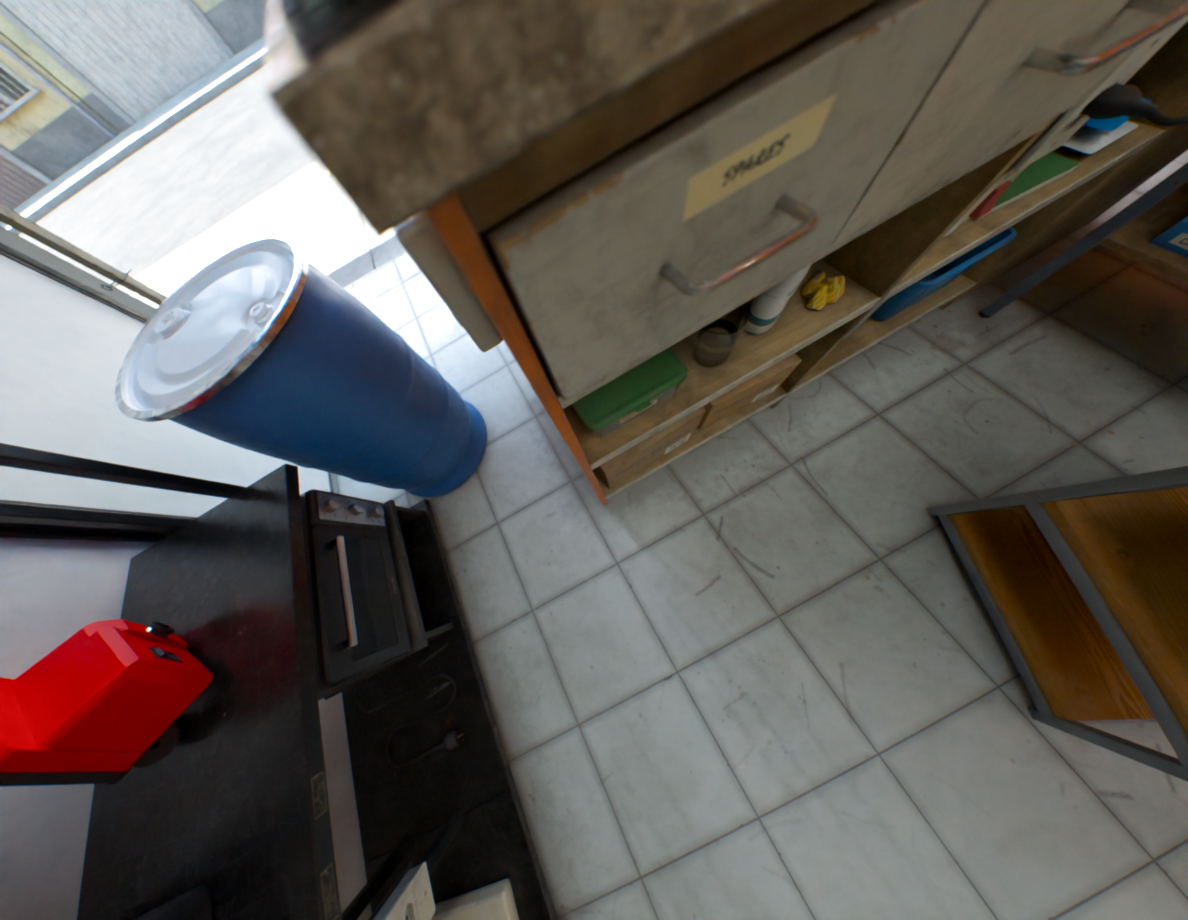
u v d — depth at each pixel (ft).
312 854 1.204
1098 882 1.656
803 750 2.195
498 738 2.514
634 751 2.432
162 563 2.028
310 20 0.338
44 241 2.443
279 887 1.187
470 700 2.630
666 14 0.310
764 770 2.207
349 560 2.510
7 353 2.065
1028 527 2.174
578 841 2.312
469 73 0.284
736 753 2.279
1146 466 2.264
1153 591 1.507
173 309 1.954
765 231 0.742
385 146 0.298
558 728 2.612
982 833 1.843
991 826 1.844
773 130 0.527
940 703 2.105
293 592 1.689
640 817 2.278
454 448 3.245
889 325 2.821
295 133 0.265
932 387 2.855
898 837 1.928
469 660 2.752
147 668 1.334
